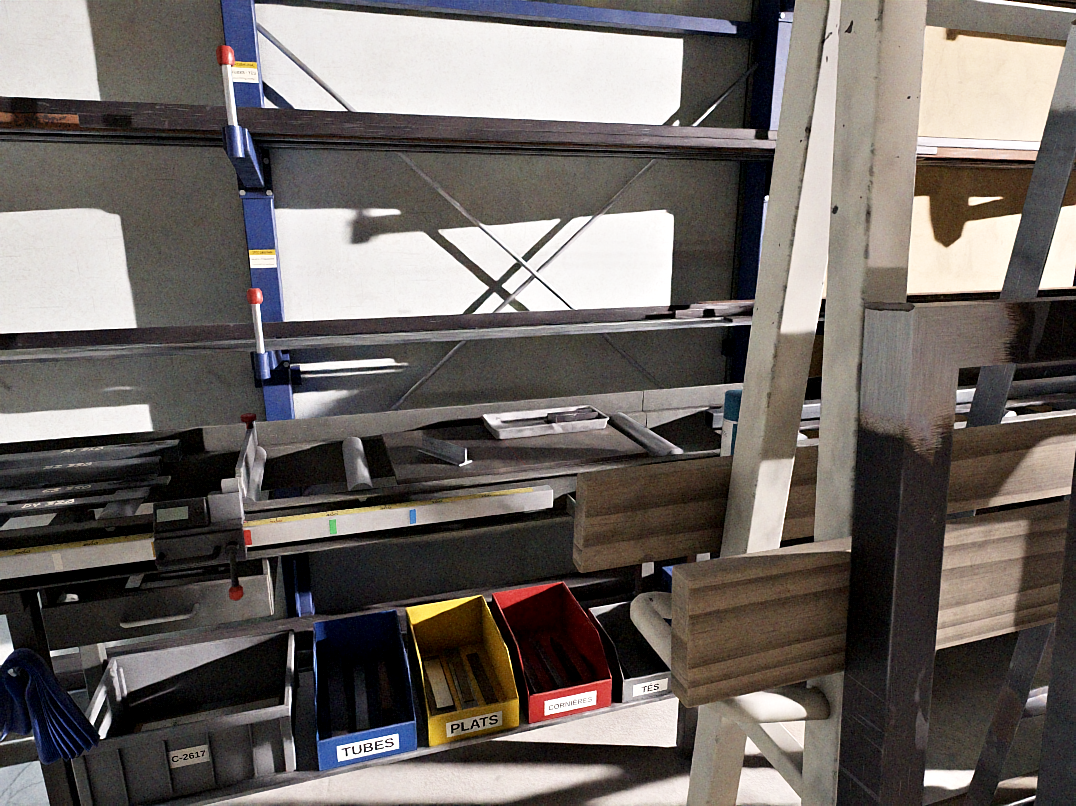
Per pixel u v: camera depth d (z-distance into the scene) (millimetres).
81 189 1935
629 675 1738
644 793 1727
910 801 494
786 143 550
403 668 1715
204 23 1924
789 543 2481
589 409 1775
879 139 468
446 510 1368
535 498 1422
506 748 1874
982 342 443
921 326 426
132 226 1995
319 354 2244
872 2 458
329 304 2214
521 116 2248
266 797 1716
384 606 2153
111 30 1865
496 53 2176
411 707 1573
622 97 2333
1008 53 2645
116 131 1510
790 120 544
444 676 1766
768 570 471
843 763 516
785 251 562
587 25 2239
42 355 1552
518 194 2309
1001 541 535
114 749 1347
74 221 1949
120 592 1435
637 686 1694
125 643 2289
